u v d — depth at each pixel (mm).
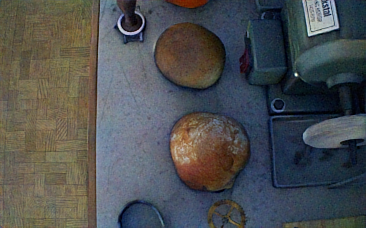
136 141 571
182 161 518
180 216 546
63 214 1407
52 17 1593
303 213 545
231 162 515
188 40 531
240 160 521
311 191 552
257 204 549
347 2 425
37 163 1451
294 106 565
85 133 1477
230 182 526
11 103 1507
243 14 618
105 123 578
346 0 426
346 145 463
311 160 559
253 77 543
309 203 548
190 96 586
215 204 537
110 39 609
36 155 1458
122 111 582
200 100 585
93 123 578
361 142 442
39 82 1526
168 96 587
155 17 617
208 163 505
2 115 1496
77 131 1479
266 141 570
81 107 1501
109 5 623
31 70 1539
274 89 571
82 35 1572
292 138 567
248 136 538
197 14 618
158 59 546
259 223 543
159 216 529
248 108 582
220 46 541
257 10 611
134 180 558
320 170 556
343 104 443
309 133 431
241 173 559
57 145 1467
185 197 552
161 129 575
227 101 584
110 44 607
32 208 1411
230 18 616
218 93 587
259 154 566
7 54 1557
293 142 566
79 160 1454
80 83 1524
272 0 620
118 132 574
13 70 1540
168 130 575
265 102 584
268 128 567
